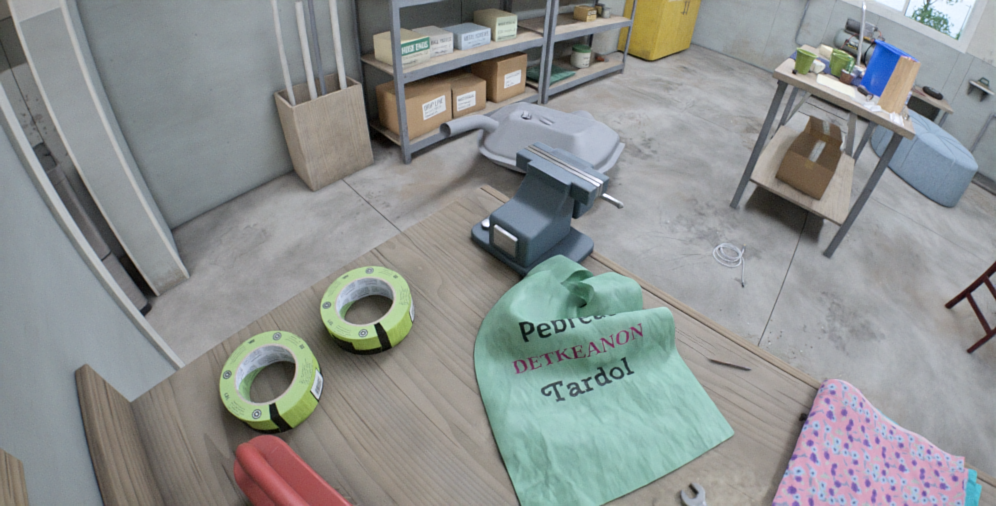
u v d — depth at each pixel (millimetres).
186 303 1281
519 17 3045
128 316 489
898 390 1437
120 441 240
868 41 3850
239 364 366
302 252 1631
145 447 281
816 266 2039
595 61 3760
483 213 693
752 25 4846
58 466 148
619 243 1989
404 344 475
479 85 2537
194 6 1261
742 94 4041
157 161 1385
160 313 1208
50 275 278
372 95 2322
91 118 842
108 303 429
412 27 2321
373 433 379
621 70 3929
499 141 2077
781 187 2210
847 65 1965
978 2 3071
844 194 2271
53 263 296
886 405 1377
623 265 1874
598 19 3404
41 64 635
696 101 3643
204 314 1270
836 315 1768
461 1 2528
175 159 1462
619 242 1995
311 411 378
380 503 324
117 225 1034
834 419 428
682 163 2692
